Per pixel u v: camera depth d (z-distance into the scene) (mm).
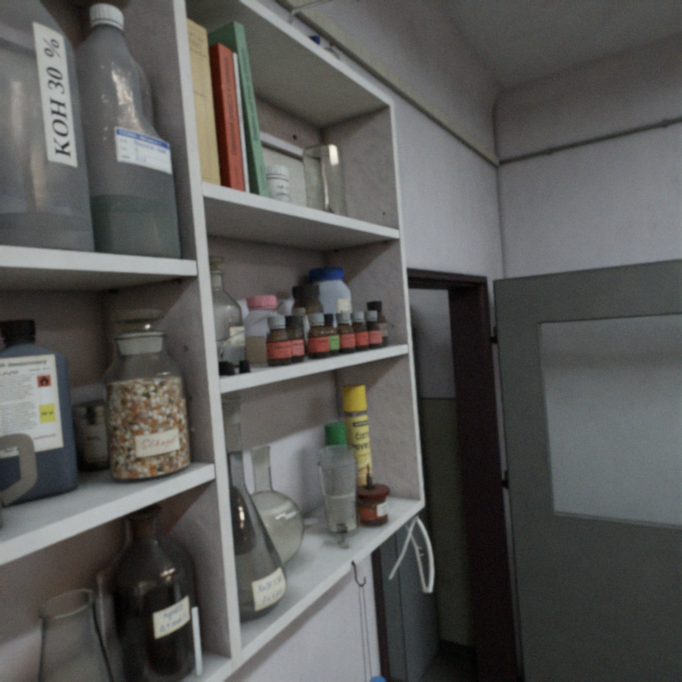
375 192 1160
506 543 2346
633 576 2064
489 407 2328
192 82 667
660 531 2008
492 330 2389
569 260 2443
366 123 1161
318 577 838
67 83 520
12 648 627
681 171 2196
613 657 2120
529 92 2468
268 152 1079
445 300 2778
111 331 739
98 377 736
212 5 739
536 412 2206
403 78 1690
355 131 1177
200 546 669
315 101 1077
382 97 1098
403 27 1712
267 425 1034
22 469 498
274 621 724
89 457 653
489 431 2320
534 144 2493
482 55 2137
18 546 452
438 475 2865
